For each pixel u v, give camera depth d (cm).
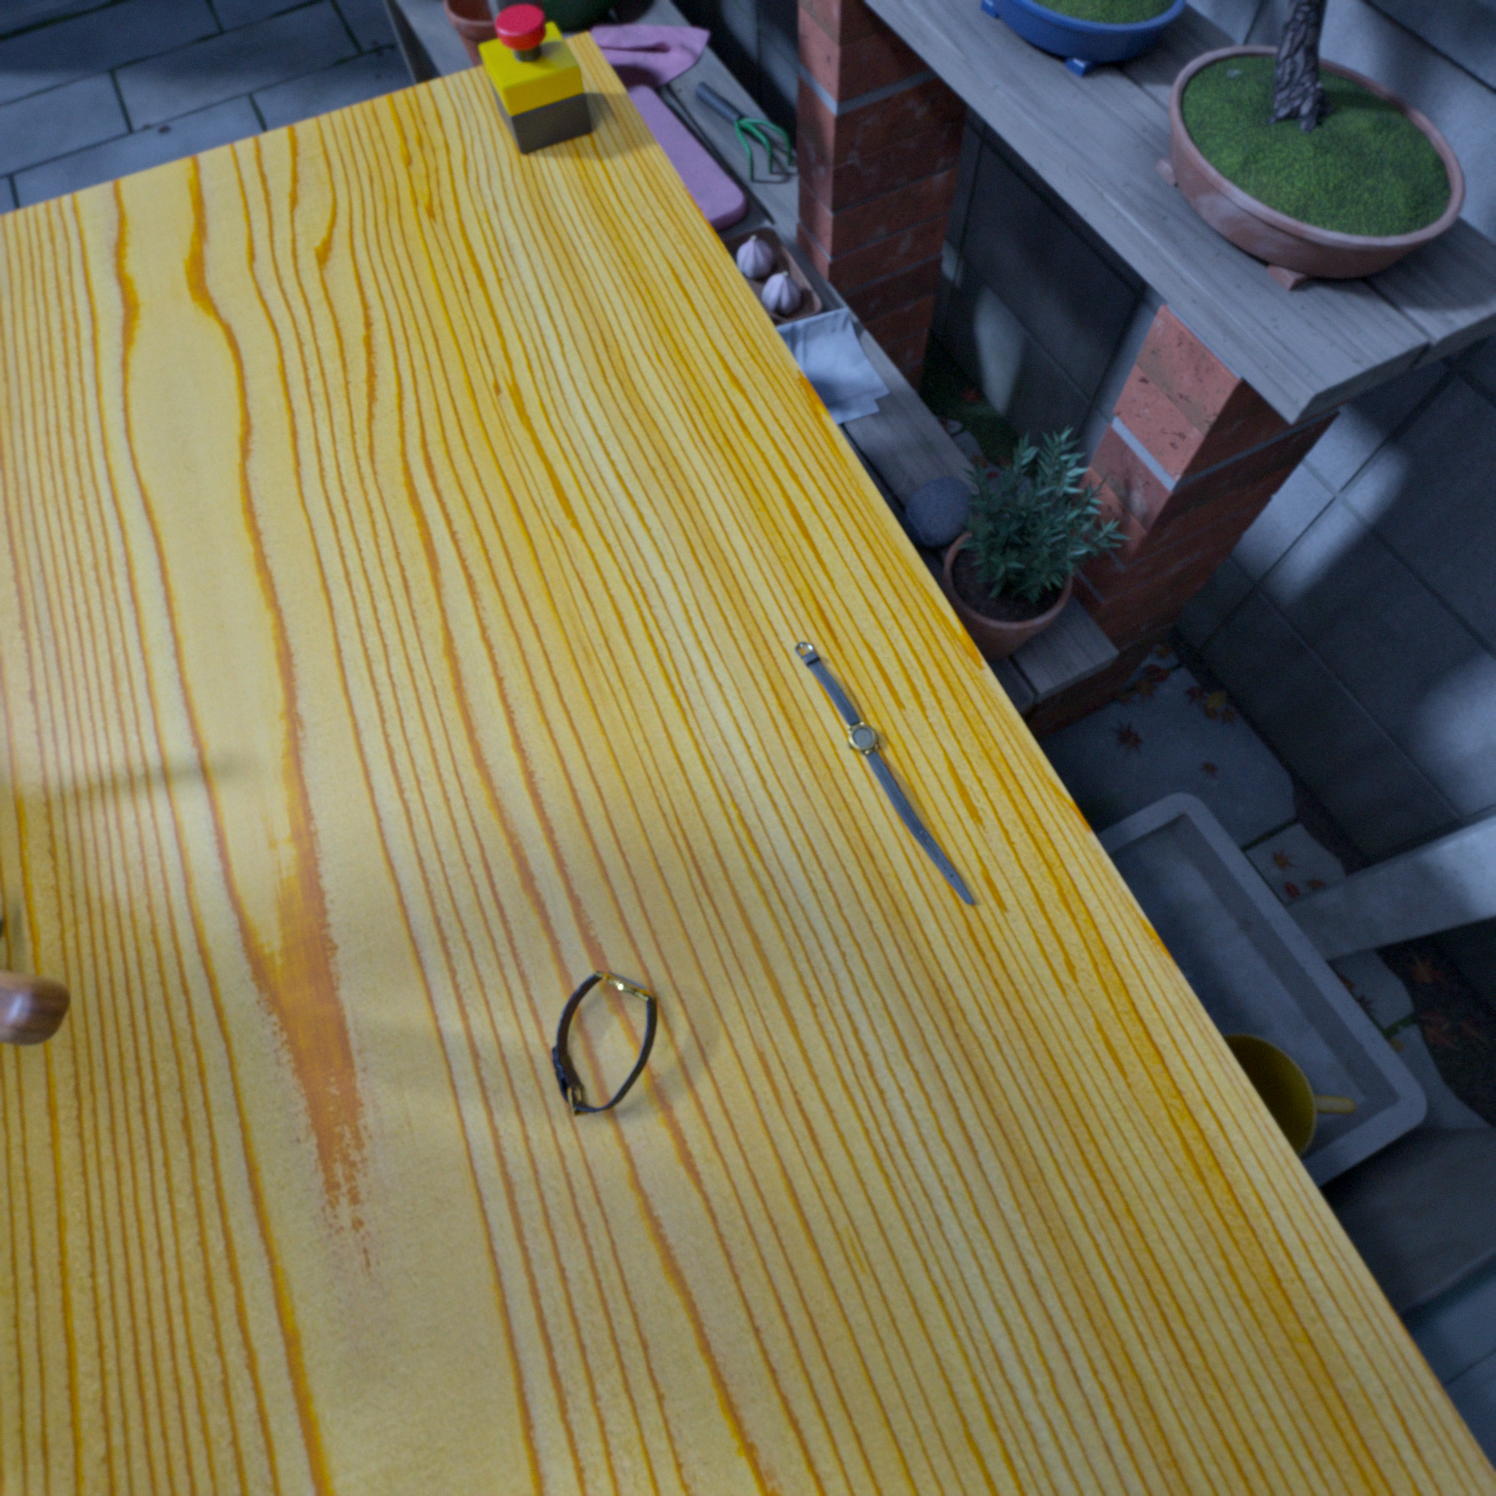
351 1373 40.3
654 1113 44.0
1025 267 137.9
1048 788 49.8
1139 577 92.7
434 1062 45.5
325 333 67.0
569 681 54.0
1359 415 97.6
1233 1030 115.3
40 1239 43.1
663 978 46.7
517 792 51.3
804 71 102.3
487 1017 46.3
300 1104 45.0
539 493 59.9
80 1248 42.9
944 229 122.1
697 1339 40.2
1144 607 102.7
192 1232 42.9
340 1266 42.0
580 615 55.9
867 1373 39.3
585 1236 42.0
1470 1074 115.3
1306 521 110.5
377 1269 41.9
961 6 78.4
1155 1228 41.0
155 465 62.6
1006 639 87.1
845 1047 44.8
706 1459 38.4
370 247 70.6
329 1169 43.8
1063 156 70.1
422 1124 44.4
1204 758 134.8
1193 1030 44.3
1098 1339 39.4
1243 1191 41.4
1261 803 131.5
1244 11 89.5
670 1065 44.9
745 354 64.0
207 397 65.0
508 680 54.3
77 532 60.6
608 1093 44.5
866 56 95.8
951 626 54.2
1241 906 117.5
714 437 61.1
